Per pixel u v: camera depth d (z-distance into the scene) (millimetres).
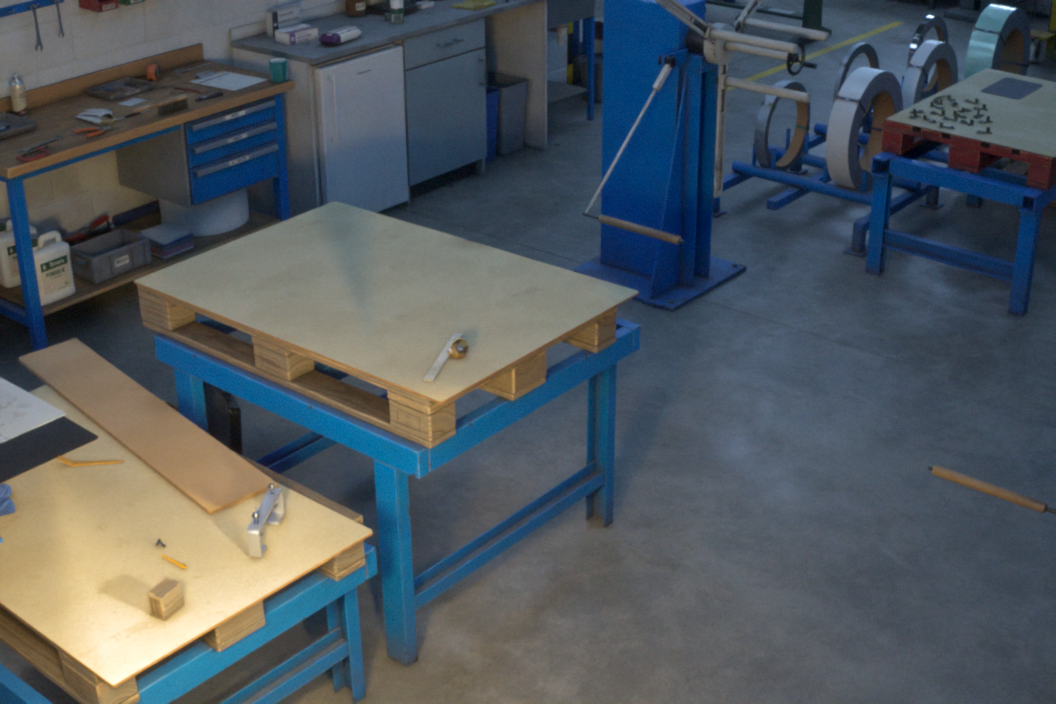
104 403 3961
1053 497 4767
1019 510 4699
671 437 5174
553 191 7507
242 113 6176
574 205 7317
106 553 3313
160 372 5664
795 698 3866
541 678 3963
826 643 4083
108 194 6545
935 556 4468
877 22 11059
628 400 5430
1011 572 4377
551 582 4377
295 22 6962
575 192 7492
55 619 3077
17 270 5924
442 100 7293
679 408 5370
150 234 6252
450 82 7301
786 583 4355
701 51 5905
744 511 4726
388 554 3872
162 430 3822
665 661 4024
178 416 3892
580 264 6619
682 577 4393
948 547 4512
